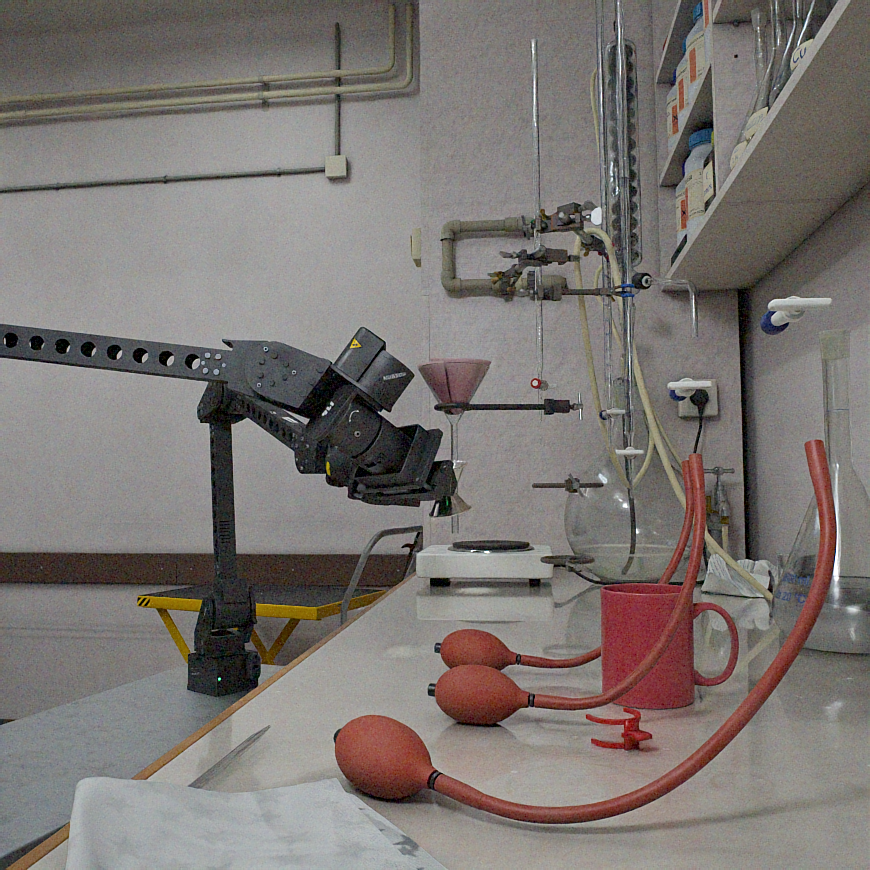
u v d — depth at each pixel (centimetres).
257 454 328.3
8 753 115.6
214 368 85.8
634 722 59.9
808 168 114.8
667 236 188.1
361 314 326.3
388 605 133.4
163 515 331.7
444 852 43.1
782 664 44.6
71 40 345.2
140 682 158.5
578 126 193.8
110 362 85.4
